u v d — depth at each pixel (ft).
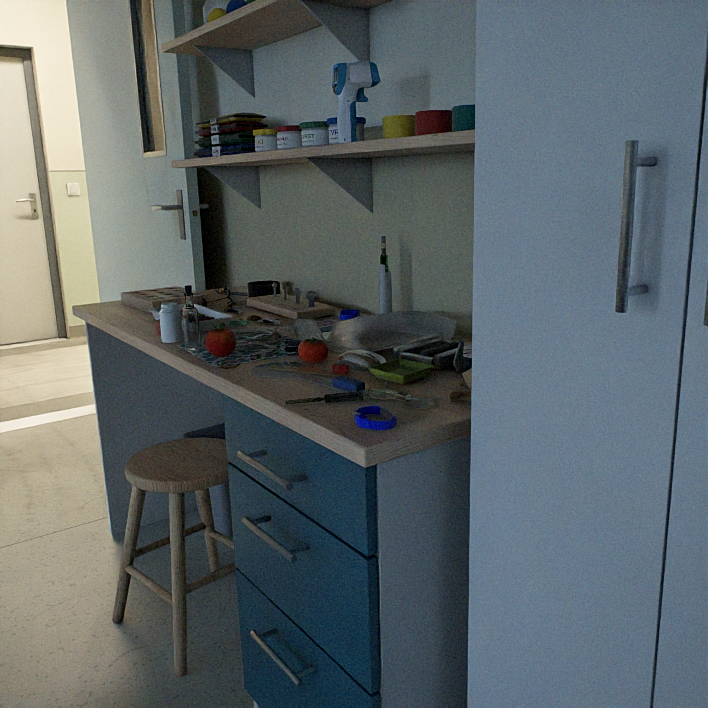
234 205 7.911
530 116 2.682
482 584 3.345
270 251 7.397
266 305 6.263
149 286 9.250
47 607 6.261
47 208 16.764
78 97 10.494
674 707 2.577
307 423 3.425
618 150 2.404
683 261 2.278
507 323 2.948
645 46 2.267
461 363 4.084
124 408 7.358
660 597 2.559
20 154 16.291
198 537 7.430
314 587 3.713
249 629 4.559
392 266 5.750
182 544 5.338
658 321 2.383
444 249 5.211
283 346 4.752
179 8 7.341
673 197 2.271
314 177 6.486
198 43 6.619
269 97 6.918
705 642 2.431
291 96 6.589
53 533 7.602
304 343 4.444
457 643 3.703
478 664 3.466
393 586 3.349
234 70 6.974
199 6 7.839
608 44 2.372
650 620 2.601
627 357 2.504
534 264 2.780
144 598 6.357
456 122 4.183
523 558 3.092
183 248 8.088
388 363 4.200
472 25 4.650
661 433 2.441
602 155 2.457
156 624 5.975
